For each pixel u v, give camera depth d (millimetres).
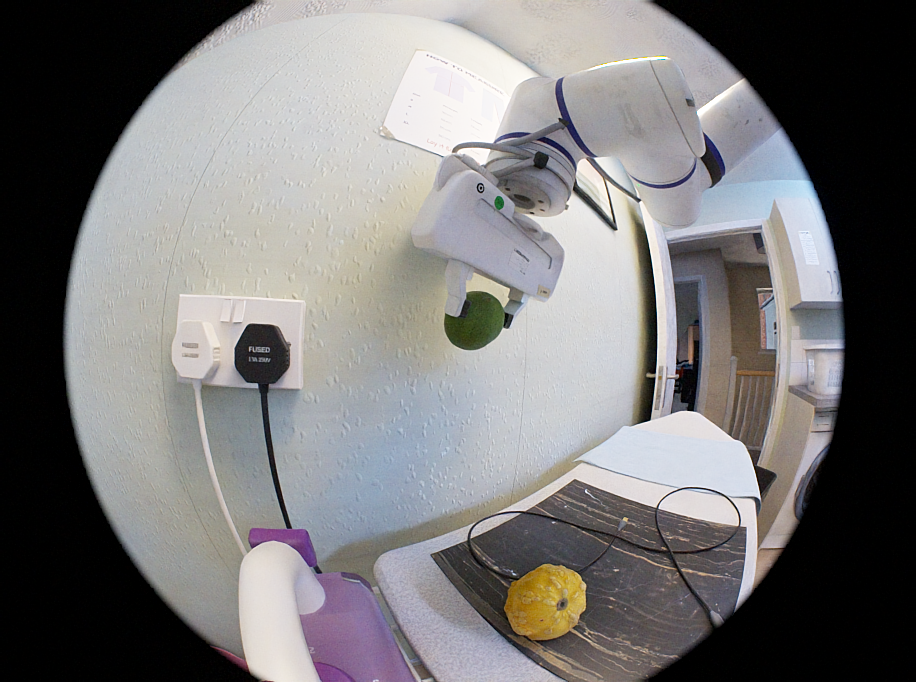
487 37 391
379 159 252
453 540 205
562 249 249
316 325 224
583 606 72
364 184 245
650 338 961
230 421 167
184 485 112
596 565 134
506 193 207
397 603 110
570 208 505
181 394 132
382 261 263
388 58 232
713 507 127
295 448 206
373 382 258
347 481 235
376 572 146
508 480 379
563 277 463
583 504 247
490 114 365
